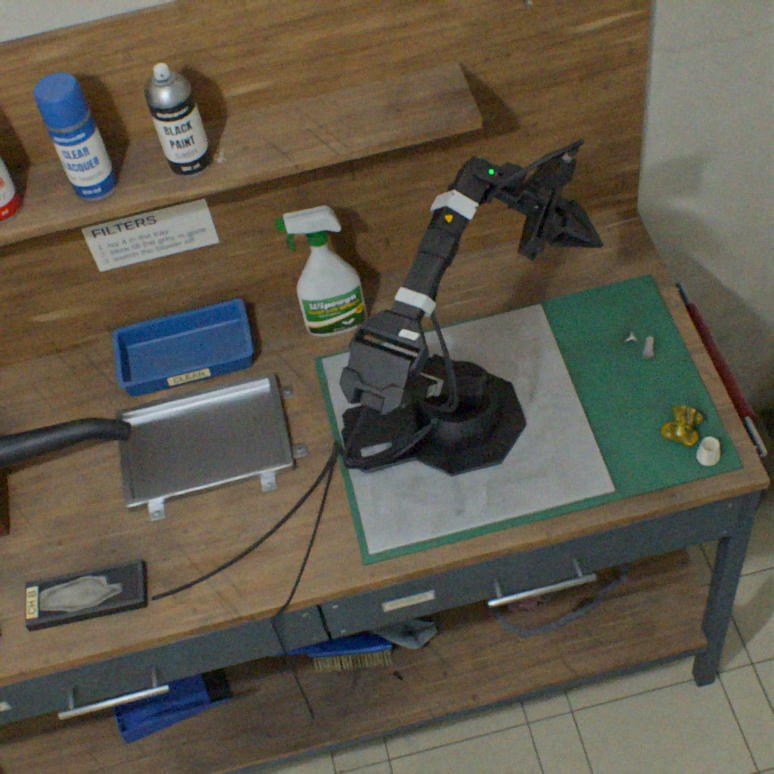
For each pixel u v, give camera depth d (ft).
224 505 6.601
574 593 8.258
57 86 5.578
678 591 8.179
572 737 8.435
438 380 5.963
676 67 6.772
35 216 6.001
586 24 6.326
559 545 6.366
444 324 7.159
